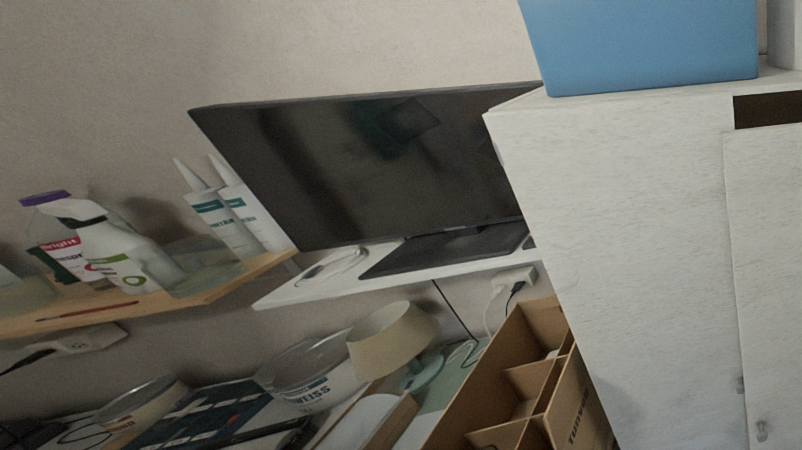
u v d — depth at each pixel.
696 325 0.631
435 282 0.861
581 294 0.536
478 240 0.763
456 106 0.654
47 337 0.728
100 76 0.604
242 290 0.808
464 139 0.681
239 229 0.702
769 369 0.649
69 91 0.602
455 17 0.696
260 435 0.727
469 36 0.716
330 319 0.890
